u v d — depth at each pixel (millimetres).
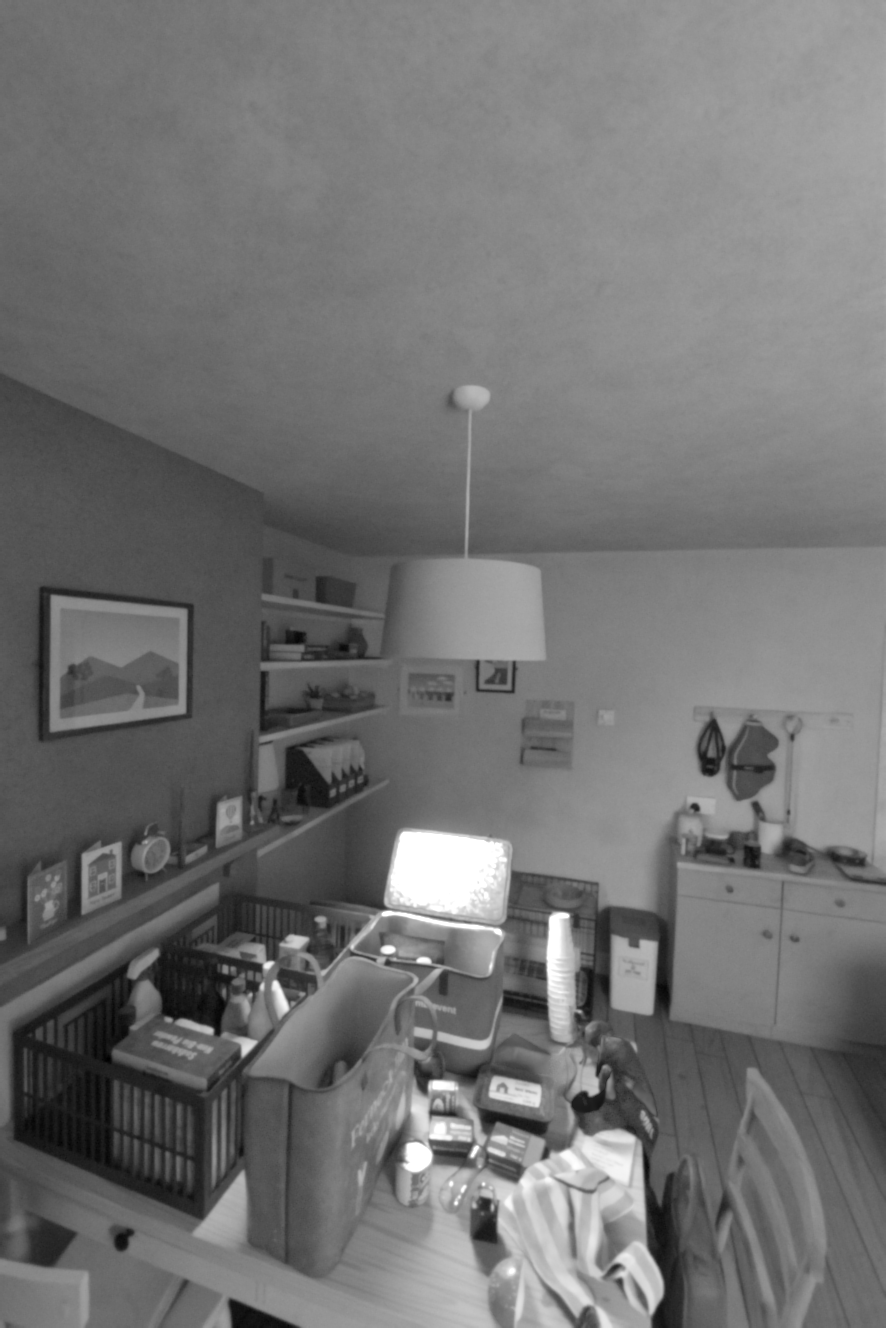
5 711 1291
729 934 2778
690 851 2865
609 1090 1365
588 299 937
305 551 3185
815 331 1006
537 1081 1436
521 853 3464
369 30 531
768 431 1462
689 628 3165
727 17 510
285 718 2640
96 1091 1395
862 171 669
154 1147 1128
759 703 3072
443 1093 1359
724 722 3111
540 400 1324
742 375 1174
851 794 2956
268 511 2521
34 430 1330
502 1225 1103
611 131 630
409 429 1525
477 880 1800
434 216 765
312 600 2717
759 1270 1146
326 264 869
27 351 1155
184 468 1798
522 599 1183
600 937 3340
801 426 1423
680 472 1816
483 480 1968
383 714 3679
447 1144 1250
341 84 585
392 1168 1220
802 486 1921
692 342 1056
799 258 822
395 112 615
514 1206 1088
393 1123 1250
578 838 3364
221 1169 1137
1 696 1281
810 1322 1580
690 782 3181
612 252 824
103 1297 1154
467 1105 1398
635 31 525
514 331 1039
